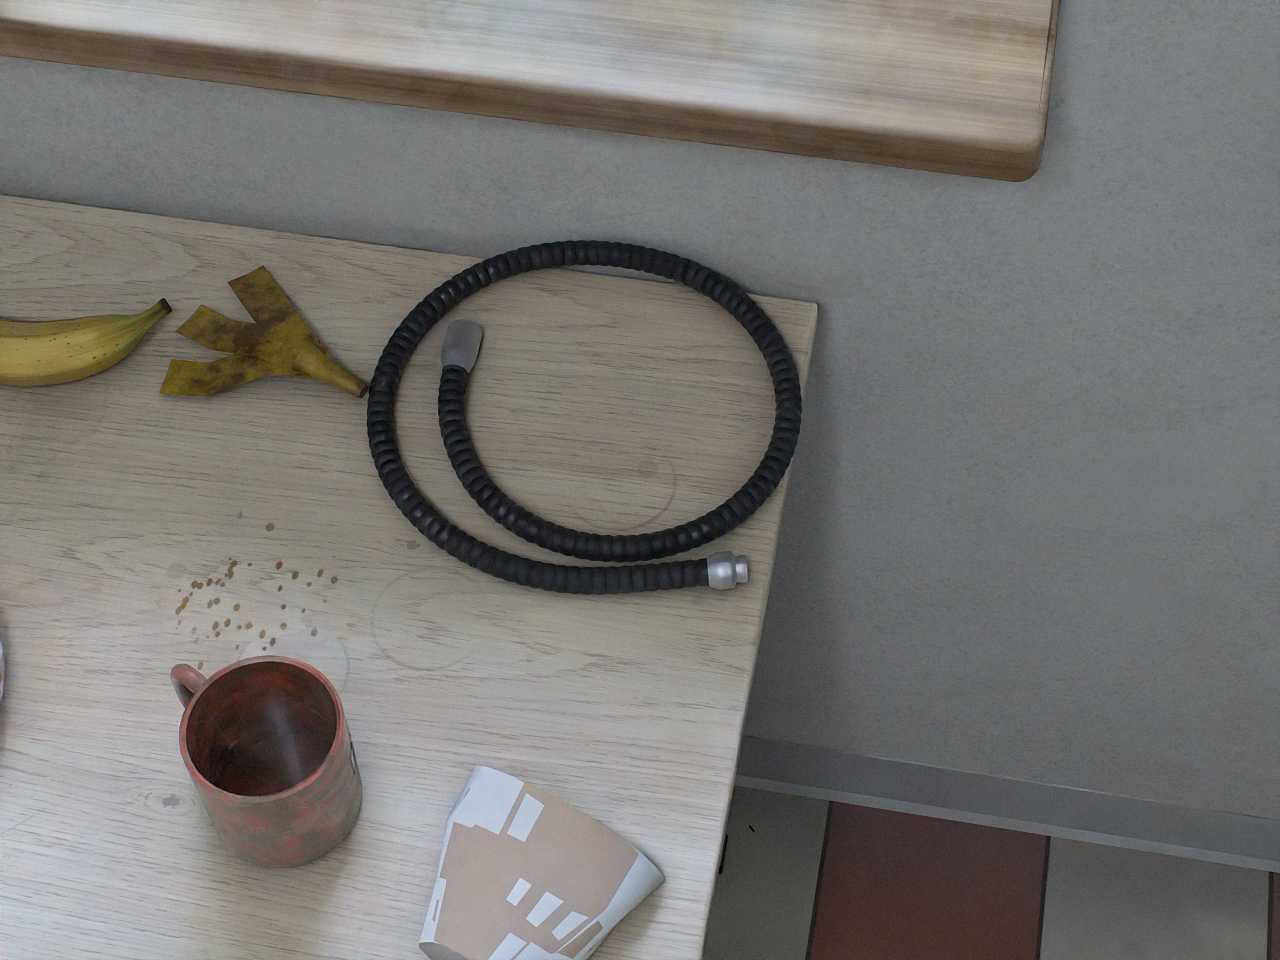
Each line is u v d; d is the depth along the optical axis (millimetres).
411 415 1347
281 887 1172
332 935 1156
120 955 1153
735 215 1376
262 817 1119
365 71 1123
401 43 1128
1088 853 1974
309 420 1346
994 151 1085
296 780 1201
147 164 1445
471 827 1152
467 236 1444
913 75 1107
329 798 1137
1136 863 1967
